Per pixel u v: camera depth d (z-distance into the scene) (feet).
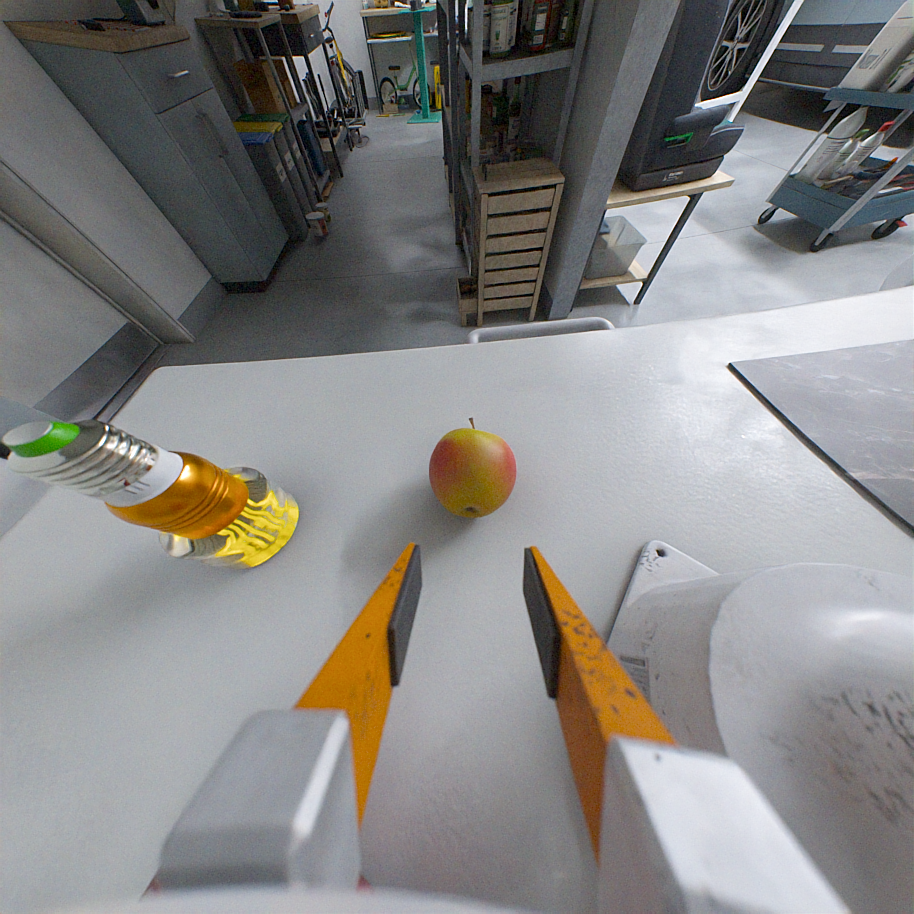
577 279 5.081
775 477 0.682
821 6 9.423
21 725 0.533
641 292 5.630
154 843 0.449
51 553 0.686
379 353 1.027
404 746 0.469
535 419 0.815
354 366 0.992
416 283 6.865
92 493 0.401
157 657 0.560
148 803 0.468
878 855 0.251
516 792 0.439
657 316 5.566
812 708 0.288
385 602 0.226
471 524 0.655
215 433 0.855
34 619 0.616
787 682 0.302
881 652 0.297
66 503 0.753
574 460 0.733
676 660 0.352
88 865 0.449
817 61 9.390
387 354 1.018
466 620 0.552
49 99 4.625
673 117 3.965
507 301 5.368
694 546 0.606
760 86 12.677
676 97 3.845
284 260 7.848
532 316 5.652
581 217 4.341
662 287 6.082
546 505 0.670
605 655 0.182
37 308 4.478
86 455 0.369
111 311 5.247
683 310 5.605
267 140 7.026
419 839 0.425
